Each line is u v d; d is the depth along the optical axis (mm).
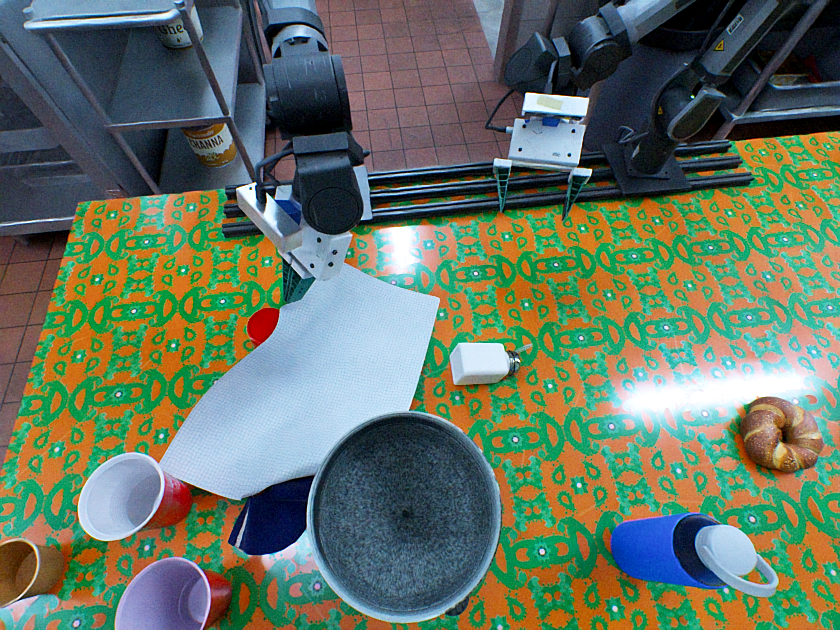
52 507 607
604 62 630
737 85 1902
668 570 461
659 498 616
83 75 1398
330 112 408
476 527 513
